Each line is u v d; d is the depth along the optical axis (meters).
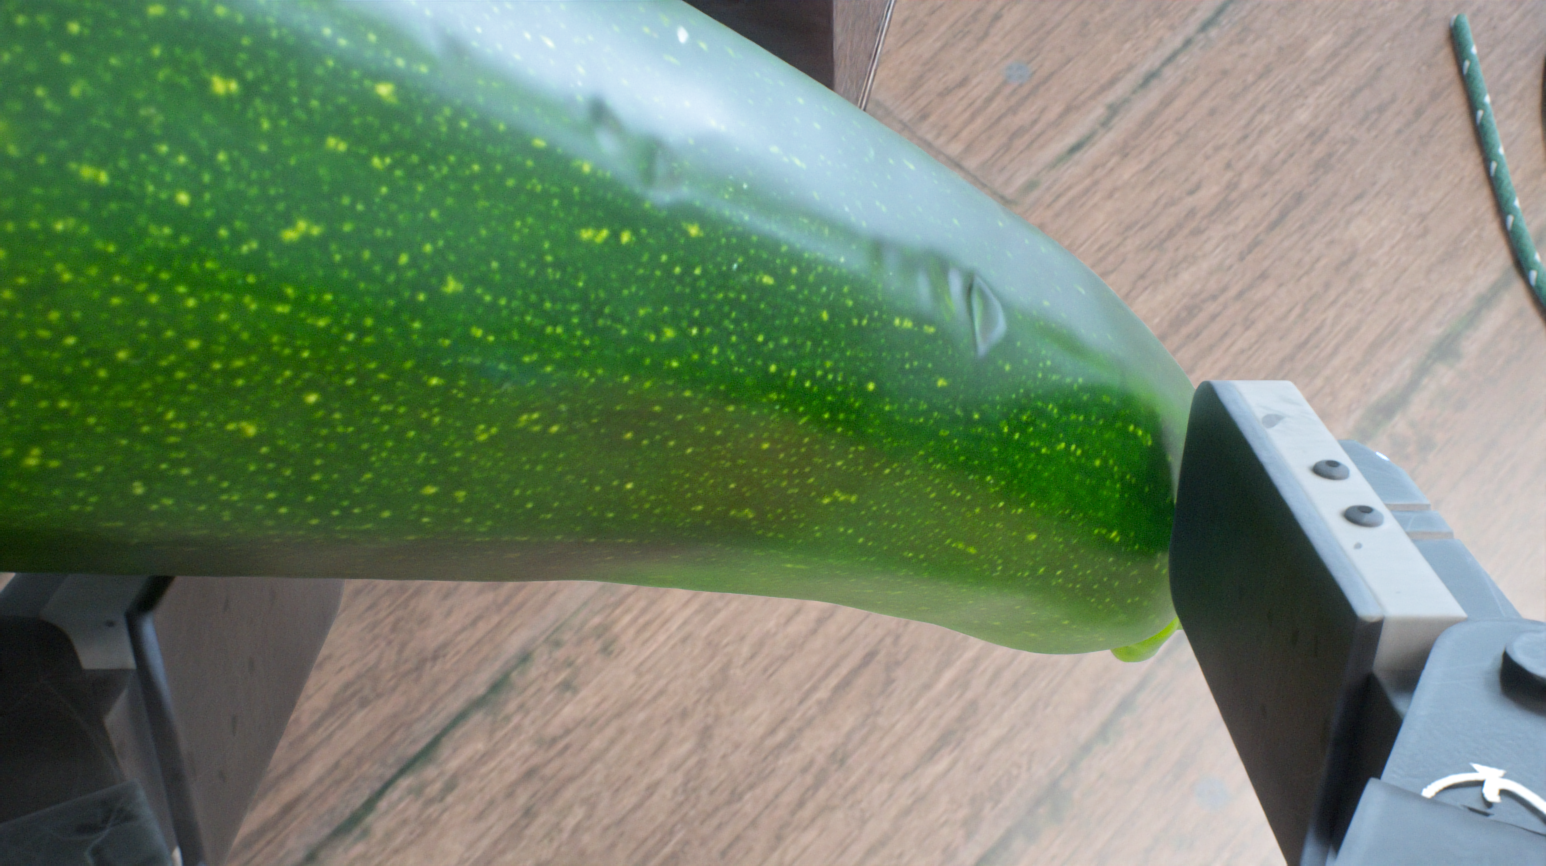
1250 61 0.381
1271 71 0.379
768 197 0.088
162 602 0.090
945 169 0.111
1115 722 0.310
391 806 0.307
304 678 0.118
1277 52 0.382
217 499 0.073
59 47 0.058
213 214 0.064
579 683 0.317
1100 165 0.368
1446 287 0.351
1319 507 0.101
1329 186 0.364
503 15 0.075
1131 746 0.308
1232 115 0.374
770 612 0.322
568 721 0.313
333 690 0.317
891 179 0.101
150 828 0.063
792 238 0.089
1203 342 0.347
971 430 0.105
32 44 0.057
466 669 0.318
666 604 0.323
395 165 0.070
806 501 0.099
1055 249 0.121
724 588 0.110
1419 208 0.361
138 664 0.090
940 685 0.314
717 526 0.097
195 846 0.096
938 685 0.314
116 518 0.071
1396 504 0.110
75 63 0.058
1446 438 0.335
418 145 0.070
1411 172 0.365
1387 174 0.365
